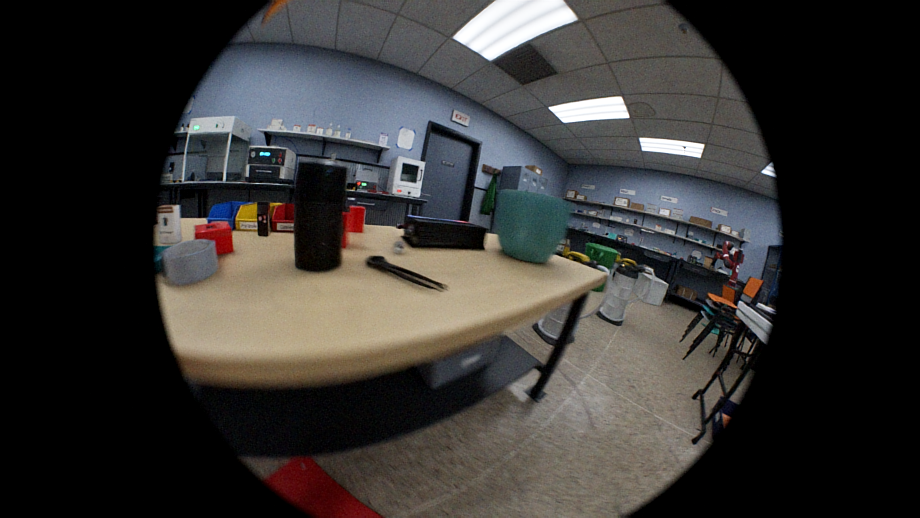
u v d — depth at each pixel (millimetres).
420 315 249
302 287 231
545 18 918
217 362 67
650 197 3245
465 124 2791
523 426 657
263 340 118
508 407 767
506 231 656
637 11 443
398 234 732
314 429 319
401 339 195
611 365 1079
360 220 628
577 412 719
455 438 576
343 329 182
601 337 1458
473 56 1676
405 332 208
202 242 149
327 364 142
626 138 2488
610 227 4085
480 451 526
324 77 1488
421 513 242
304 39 1026
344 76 1627
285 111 1373
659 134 1884
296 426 296
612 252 2532
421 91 2270
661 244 3069
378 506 229
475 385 680
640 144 2439
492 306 312
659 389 754
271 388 363
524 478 402
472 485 376
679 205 2696
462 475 414
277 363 110
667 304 2461
